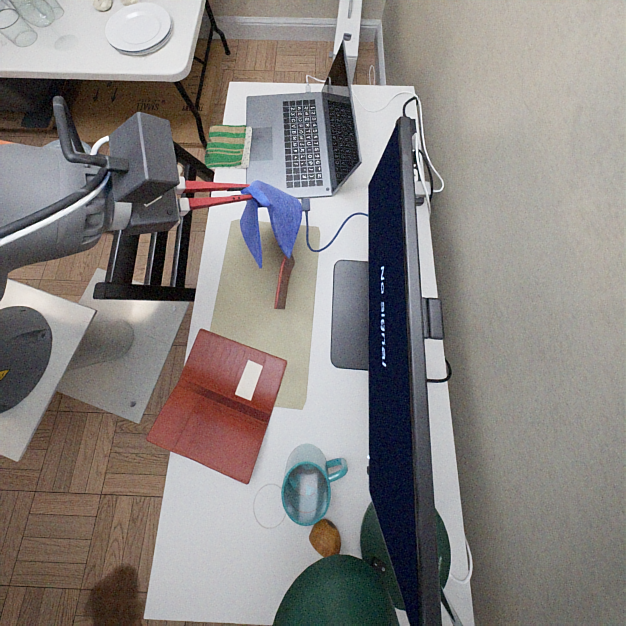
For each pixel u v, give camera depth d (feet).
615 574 1.238
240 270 2.672
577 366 1.441
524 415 1.786
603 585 1.286
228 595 1.953
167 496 2.131
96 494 3.959
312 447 2.170
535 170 1.753
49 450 4.127
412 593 1.069
